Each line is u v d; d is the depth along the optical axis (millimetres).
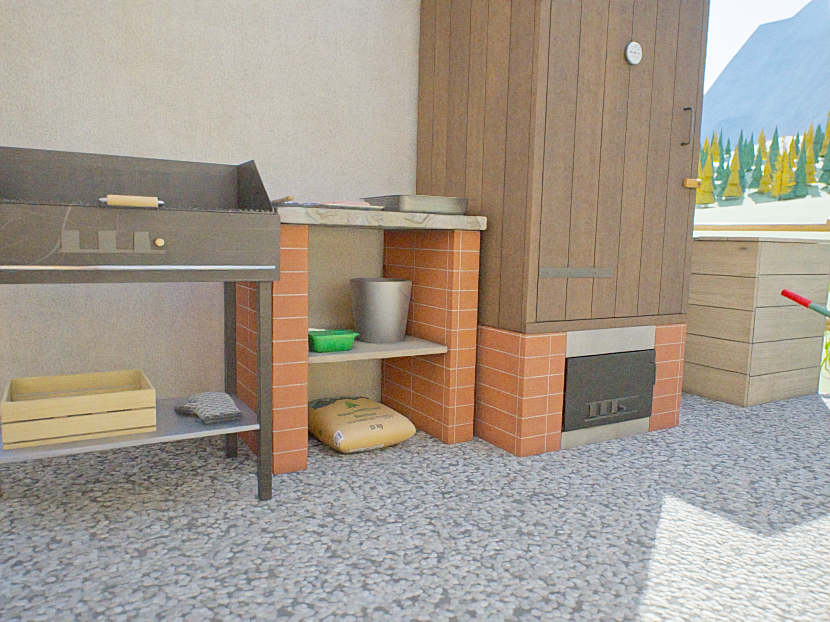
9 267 1403
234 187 2141
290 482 1986
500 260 2318
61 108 2126
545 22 2097
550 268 2227
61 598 1328
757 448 2438
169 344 2390
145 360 2353
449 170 2592
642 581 1452
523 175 2187
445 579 1440
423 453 2287
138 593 1354
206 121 2368
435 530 1682
